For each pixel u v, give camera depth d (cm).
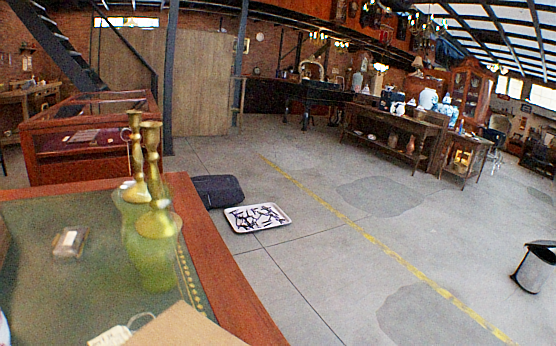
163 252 38.9
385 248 170.7
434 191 286.5
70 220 40.5
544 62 424.6
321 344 97.1
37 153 65.1
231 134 418.5
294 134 470.4
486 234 195.0
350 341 98.9
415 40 640.5
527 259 125.6
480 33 489.0
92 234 38.7
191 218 49.6
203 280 34.8
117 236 39.9
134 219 45.8
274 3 412.0
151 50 296.2
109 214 45.5
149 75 308.6
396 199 252.3
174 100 341.3
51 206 42.9
